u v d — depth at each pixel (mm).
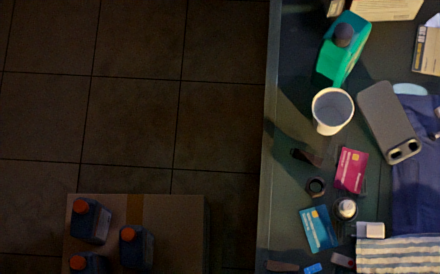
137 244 1617
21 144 2292
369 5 1282
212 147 2261
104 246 1817
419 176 1267
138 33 2380
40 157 2278
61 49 2376
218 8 2391
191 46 2358
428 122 1293
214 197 2217
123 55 2361
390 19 1347
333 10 1328
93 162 2265
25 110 2323
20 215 2229
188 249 1805
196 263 1795
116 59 2358
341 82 1261
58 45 2381
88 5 2416
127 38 2377
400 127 1270
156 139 2276
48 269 2179
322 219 1253
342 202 1234
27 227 2218
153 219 1830
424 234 1217
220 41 2358
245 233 2182
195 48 2356
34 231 2213
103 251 1814
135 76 2338
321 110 1300
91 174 2255
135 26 2387
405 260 1198
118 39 2377
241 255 2164
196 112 2295
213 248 2072
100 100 2321
